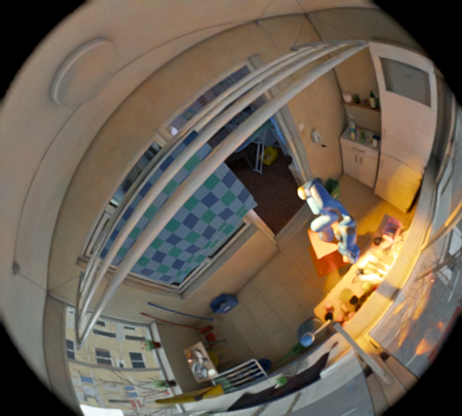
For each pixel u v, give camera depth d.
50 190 0.375
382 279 0.802
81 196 0.752
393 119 0.716
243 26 0.601
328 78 1.157
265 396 0.348
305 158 1.666
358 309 0.793
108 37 0.099
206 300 2.123
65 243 0.783
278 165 3.336
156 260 0.443
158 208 0.371
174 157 0.332
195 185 0.182
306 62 0.239
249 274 2.284
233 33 0.627
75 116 0.265
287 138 1.529
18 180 0.108
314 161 1.714
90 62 0.100
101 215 0.973
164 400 0.429
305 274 1.956
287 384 0.371
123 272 0.188
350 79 1.034
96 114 0.428
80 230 0.834
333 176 2.143
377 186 1.575
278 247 2.422
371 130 1.378
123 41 0.154
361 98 1.133
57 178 0.407
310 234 1.507
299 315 1.690
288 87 0.172
